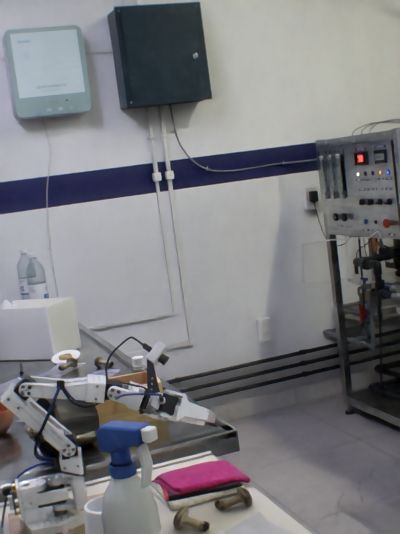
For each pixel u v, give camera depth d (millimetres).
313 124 4168
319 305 4270
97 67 3754
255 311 4143
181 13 3713
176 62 3725
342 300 3974
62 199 3750
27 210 3699
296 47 4098
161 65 3702
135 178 3864
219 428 1616
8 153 3647
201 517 1259
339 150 3682
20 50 3528
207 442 1576
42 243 3736
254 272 4122
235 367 4086
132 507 988
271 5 4031
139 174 3869
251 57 4017
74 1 3690
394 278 4420
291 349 4234
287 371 4238
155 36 3680
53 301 2646
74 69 3618
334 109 4202
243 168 4053
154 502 1015
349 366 4020
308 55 4125
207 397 4046
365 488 3143
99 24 3740
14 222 3683
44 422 1210
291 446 3711
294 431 3908
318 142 3858
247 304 4124
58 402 1587
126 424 991
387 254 3382
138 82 3671
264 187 4102
